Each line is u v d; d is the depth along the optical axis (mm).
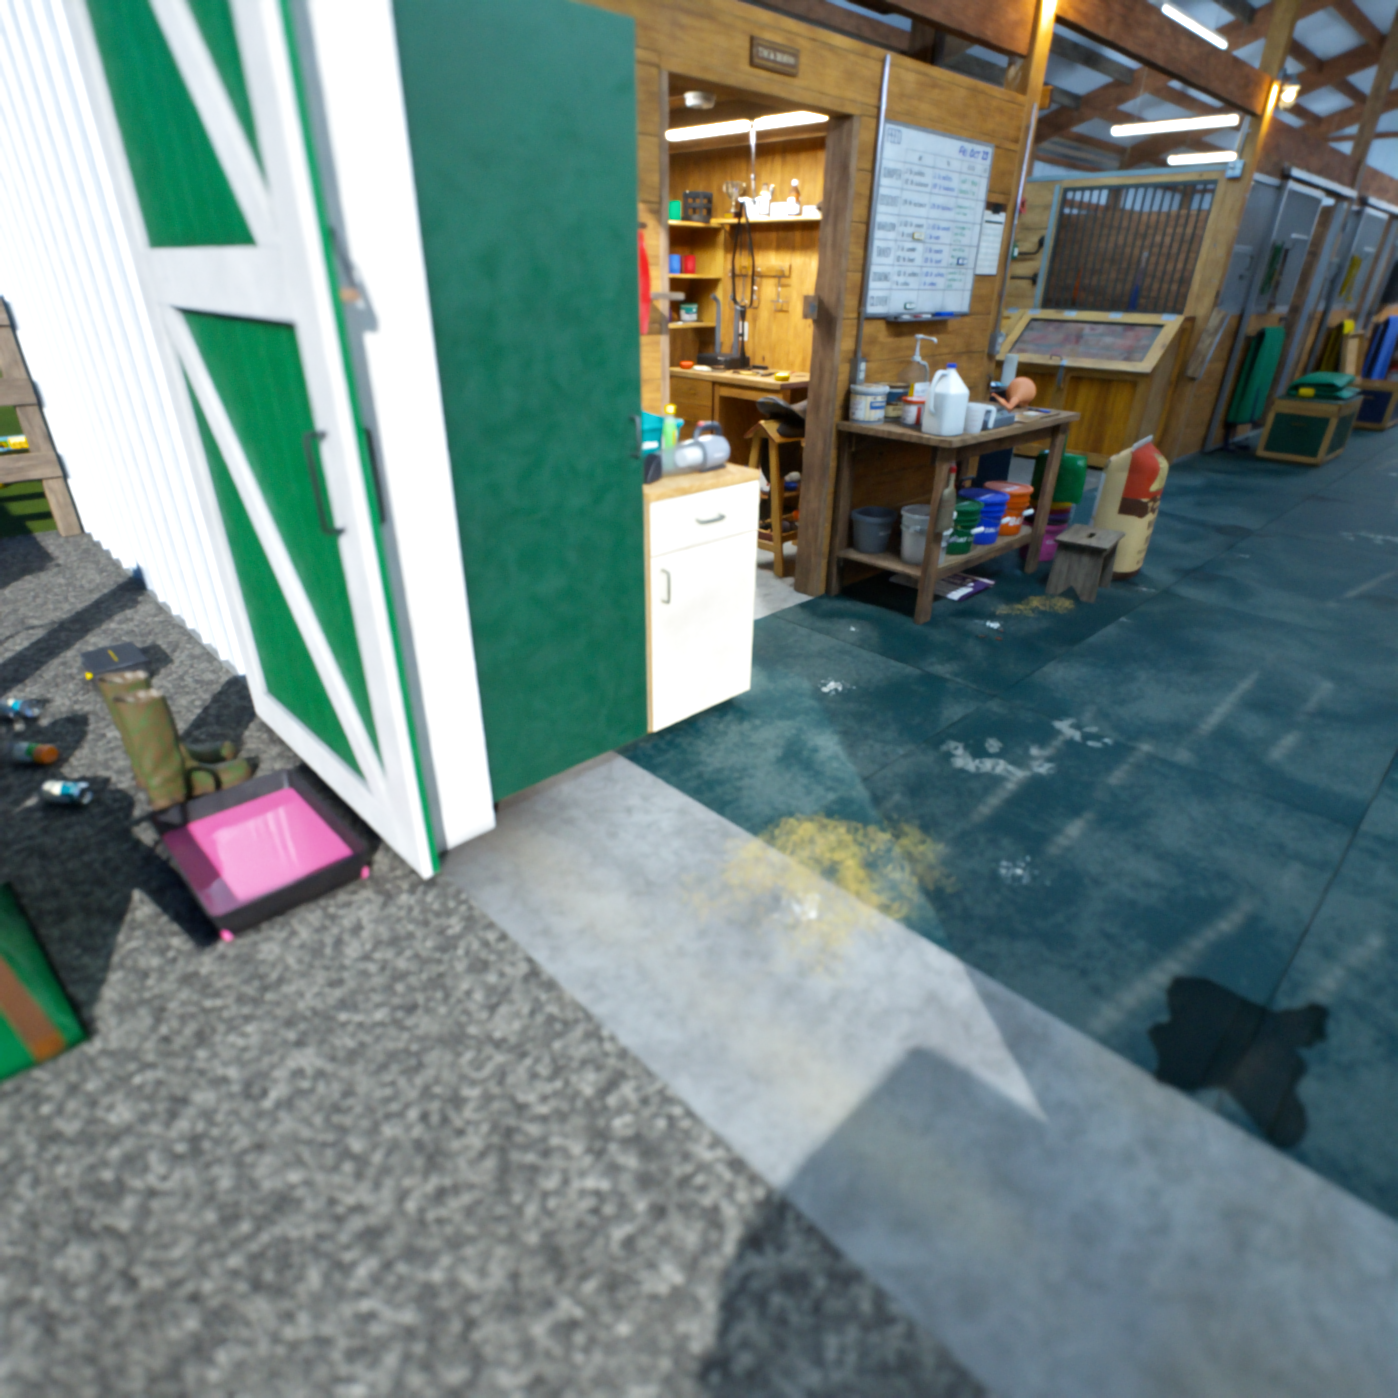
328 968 1899
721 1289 1313
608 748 2661
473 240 1795
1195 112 11082
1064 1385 1207
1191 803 2574
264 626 2558
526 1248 1362
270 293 1643
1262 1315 1295
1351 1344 1261
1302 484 6819
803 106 3088
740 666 3008
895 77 3311
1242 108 5970
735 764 2729
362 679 2058
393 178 1614
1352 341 9791
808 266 5112
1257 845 2387
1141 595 4296
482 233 1803
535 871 2221
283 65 1345
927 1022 1794
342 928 2015
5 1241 1357
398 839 2195
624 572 2445
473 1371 1209
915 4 3291
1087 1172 1498
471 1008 1804
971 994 1867
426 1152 1507
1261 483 6822
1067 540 4117
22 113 2910
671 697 2794
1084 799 2583
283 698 2672
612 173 1972
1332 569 4759
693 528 2587
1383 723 3076
